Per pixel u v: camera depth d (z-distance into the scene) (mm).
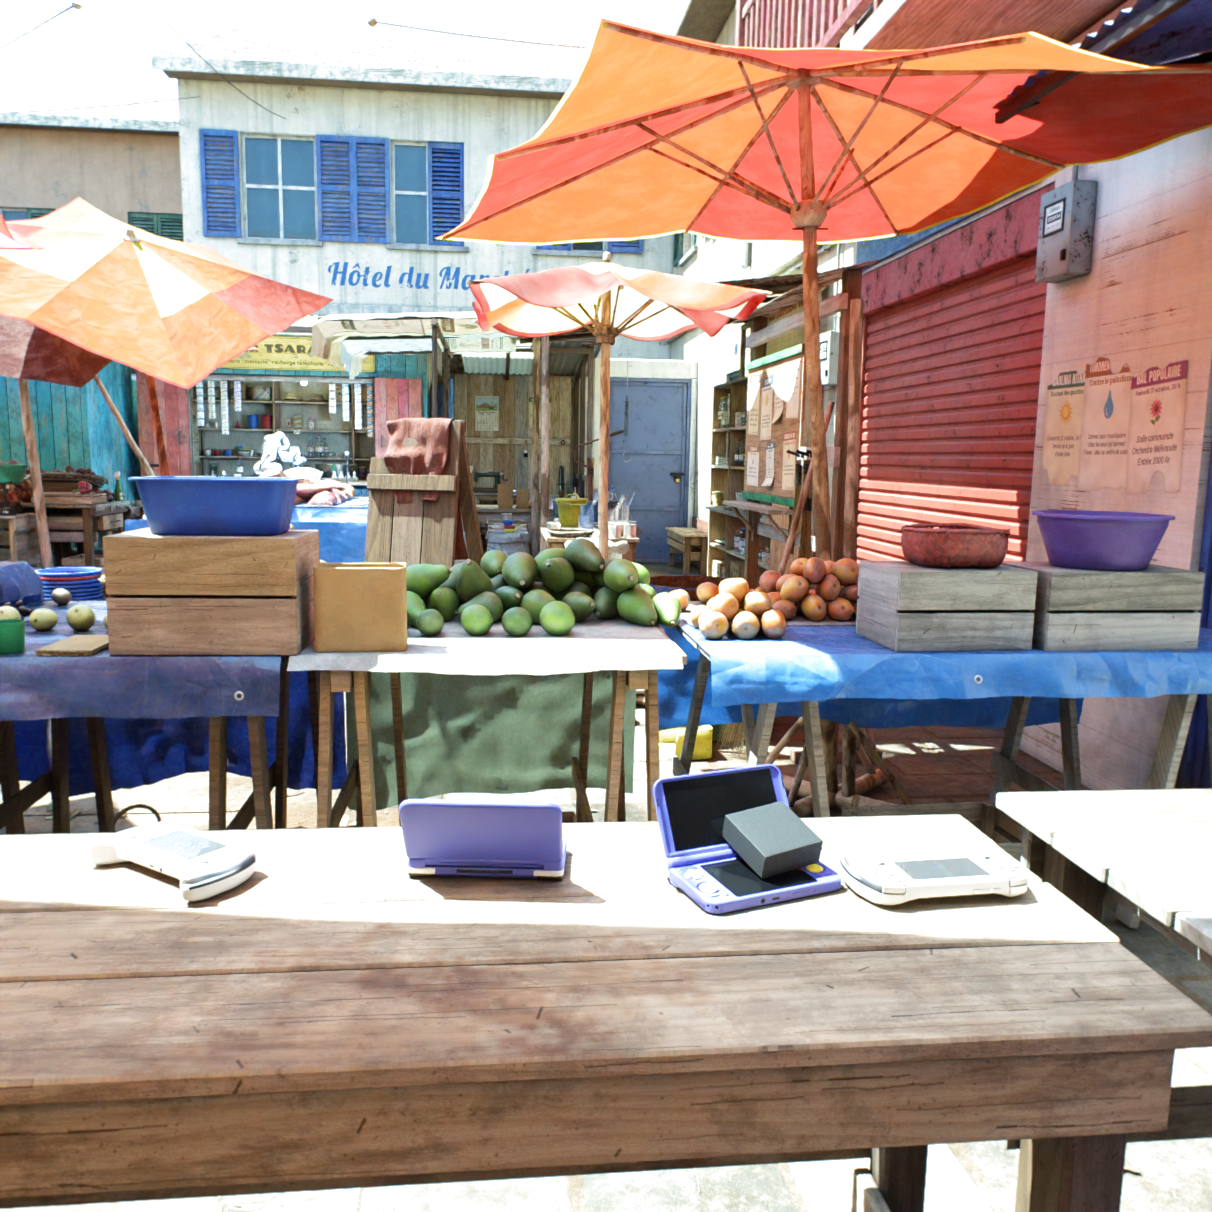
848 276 3932
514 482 13415
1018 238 4507
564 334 8969
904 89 3287
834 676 2487
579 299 4464
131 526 5365
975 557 2588
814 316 3400
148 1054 827
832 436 6967
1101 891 1354
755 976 968
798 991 942
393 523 4154
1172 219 3465
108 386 10262
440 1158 852
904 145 3681
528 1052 839
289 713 3340
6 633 2326
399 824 3269
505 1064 828
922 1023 892
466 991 932
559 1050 842
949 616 2557
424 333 7285
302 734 3353
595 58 2239
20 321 6596
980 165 3729
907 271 5724
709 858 1187
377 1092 837
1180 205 3425
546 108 12819
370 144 12641
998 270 4847
